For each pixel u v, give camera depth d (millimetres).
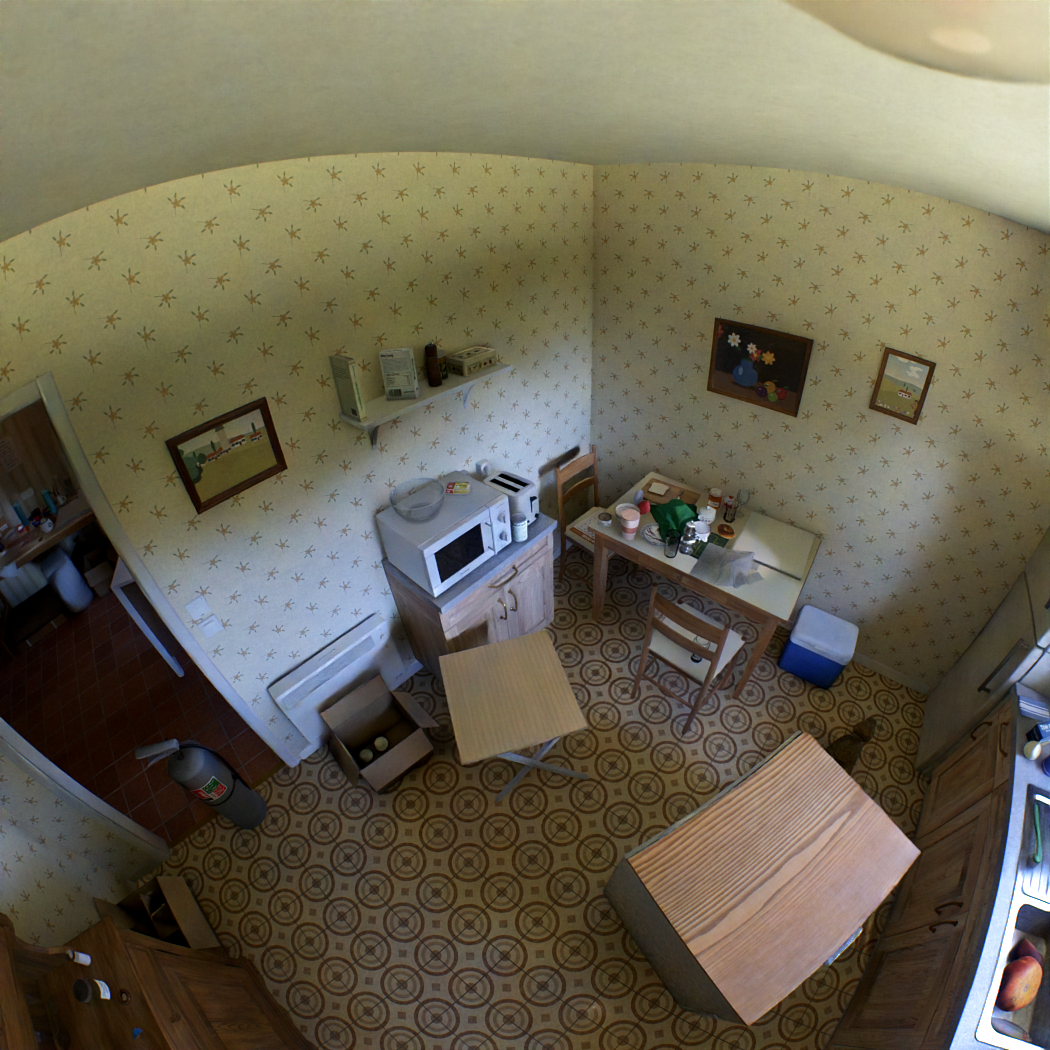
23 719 1773
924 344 1462
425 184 1453
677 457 2644
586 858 1642
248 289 1156
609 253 2282
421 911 1438
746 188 1653
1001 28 76
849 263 1531
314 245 1258
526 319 2164
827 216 1490
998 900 572
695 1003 895
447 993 1147
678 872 1001
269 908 1343
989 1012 318
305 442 1524
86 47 150
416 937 1340
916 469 1711
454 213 1606
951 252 1204
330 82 526
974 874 782
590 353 2689
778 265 1748
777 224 1653
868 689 2177
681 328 2236
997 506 1469
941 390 1489
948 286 1279
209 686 2310
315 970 1151
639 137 1236
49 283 674
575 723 1561
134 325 925
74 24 111
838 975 1010
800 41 353
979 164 565
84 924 705
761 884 933
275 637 1682
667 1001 1090
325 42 372
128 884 1178
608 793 1891
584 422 2920
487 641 2190
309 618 1796
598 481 3177
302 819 1733
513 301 2050
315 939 1269
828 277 1624
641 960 1252
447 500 1910
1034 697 1069
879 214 1337
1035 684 1103
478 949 1314
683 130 1067
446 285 1731
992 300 1166
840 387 1818
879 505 1914
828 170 1303
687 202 1865
